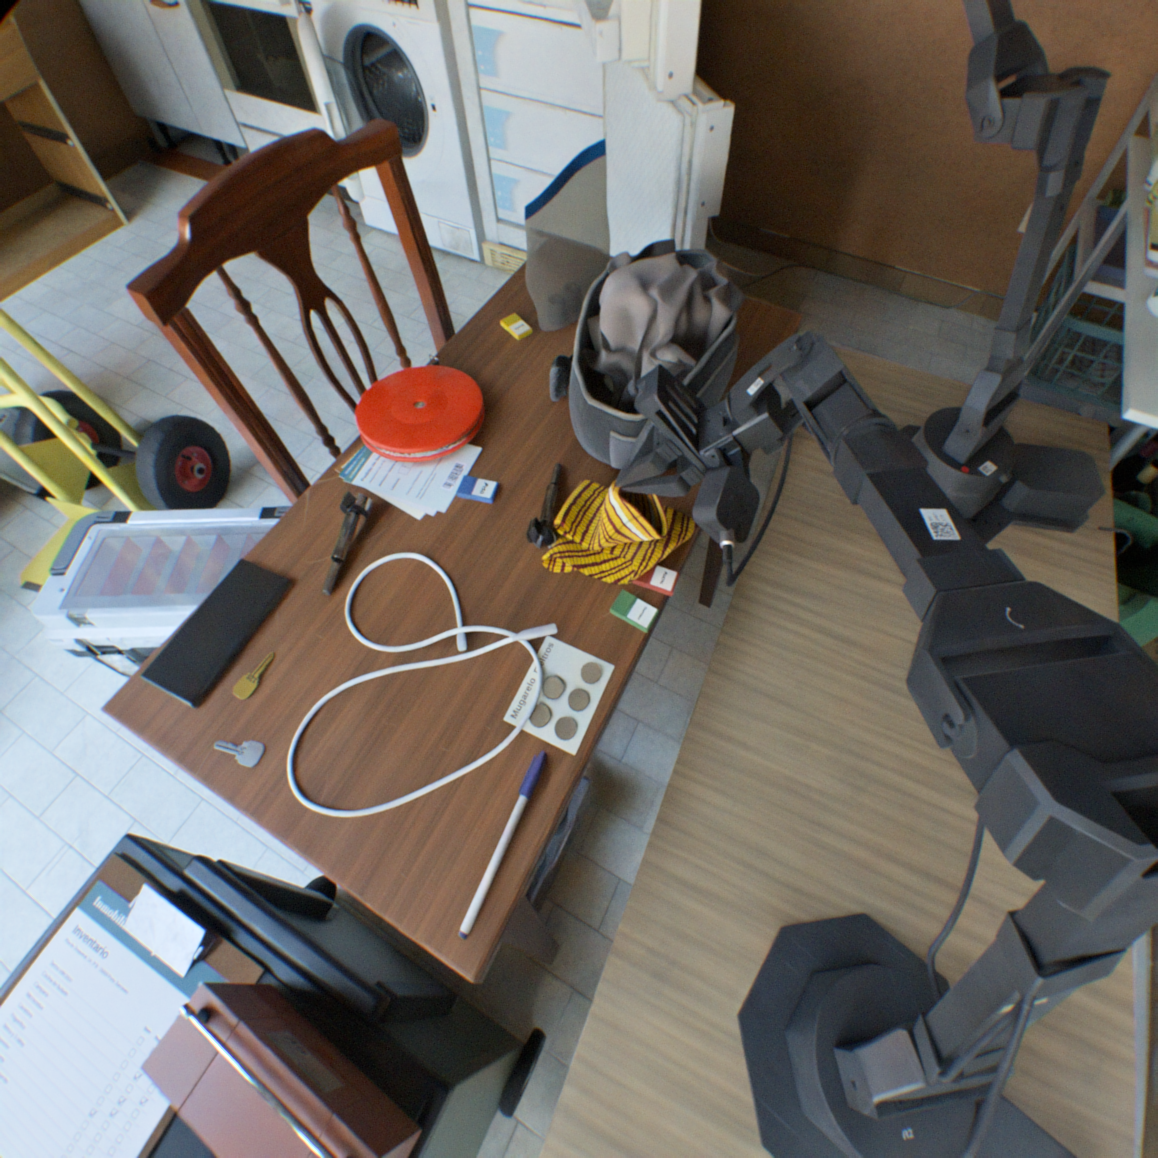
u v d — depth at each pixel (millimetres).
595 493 700
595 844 1225
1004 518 815
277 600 643
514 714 578
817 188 2105
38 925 1151
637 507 671
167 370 2005
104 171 2680
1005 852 236
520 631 626
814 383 430
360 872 507
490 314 909
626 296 680
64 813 1260
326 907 880
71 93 2479
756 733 670
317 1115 434
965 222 1965
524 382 828
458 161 2020
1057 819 218
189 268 705
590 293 738
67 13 2351
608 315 695
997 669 286
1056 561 789
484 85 1822
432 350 2047
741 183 2216
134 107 2675
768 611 751
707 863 601
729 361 731
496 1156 976
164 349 2063
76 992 568
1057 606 285
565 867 1203
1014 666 286
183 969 576
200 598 1184
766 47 1889
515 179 2003
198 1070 447
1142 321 912
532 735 569
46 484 1549
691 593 1535
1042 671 261
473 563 671
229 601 636
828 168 2045
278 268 827
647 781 1291
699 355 739
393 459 729
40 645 1468
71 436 1337
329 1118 433
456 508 712
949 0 1620
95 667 1436
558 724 570
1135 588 1397
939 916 575
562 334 883
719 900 583
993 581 302
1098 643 282
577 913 1160
